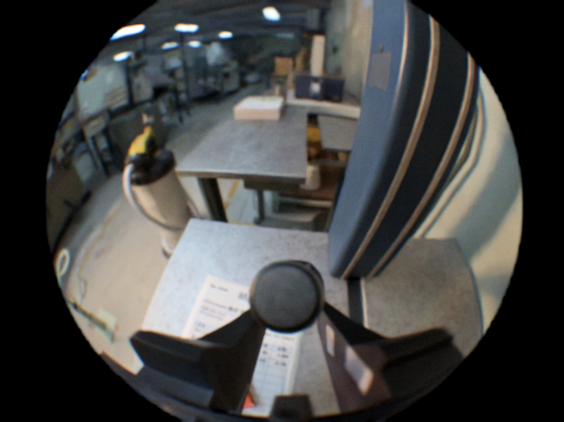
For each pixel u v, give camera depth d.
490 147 0.203
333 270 0.240
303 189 1.339
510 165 0.144
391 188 0.134
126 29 1.586
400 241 0.183
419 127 0.097
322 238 0.305
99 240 1.065
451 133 0.096
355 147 0.181
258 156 0.396
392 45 0.080
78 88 1.606
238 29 6.463
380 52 0.101
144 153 0.683
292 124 0.553
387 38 0.084
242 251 0.282
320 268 0.264
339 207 0.237
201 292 0.228
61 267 0.734
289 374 0.156
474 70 0.053
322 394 0.135
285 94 0.790
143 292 0.853
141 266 0.979
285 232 0.312
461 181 0.312
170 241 1.003
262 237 0.303
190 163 0.377
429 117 0.093
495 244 0.187
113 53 3.394
